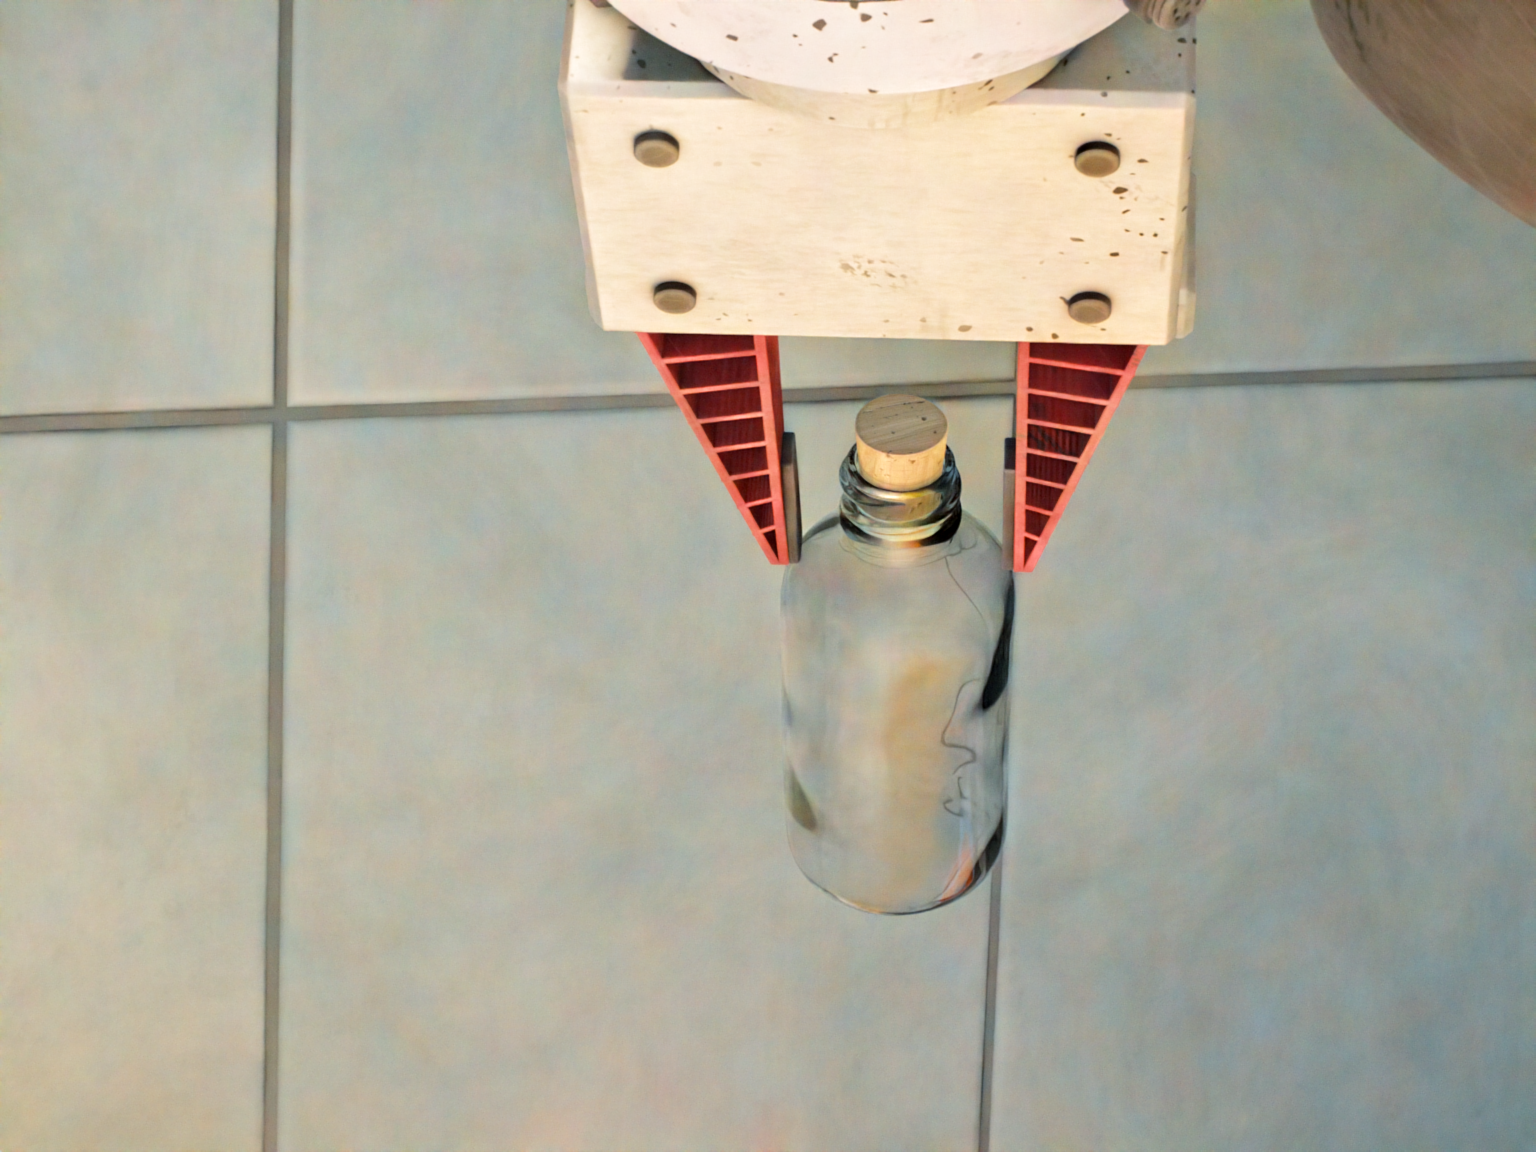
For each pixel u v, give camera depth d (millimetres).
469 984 863
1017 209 494
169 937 821
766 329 523
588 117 482
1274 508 971
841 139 483
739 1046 907
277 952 837
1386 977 1019
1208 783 974
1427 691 1010
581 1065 883
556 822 869
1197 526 958
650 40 480
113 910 812
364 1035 851
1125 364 556
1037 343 555
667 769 883
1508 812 1034
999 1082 952
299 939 838
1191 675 965
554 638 861
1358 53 337
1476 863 1031
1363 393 981
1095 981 964
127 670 805
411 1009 856
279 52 802
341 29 808
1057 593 937
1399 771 1009
